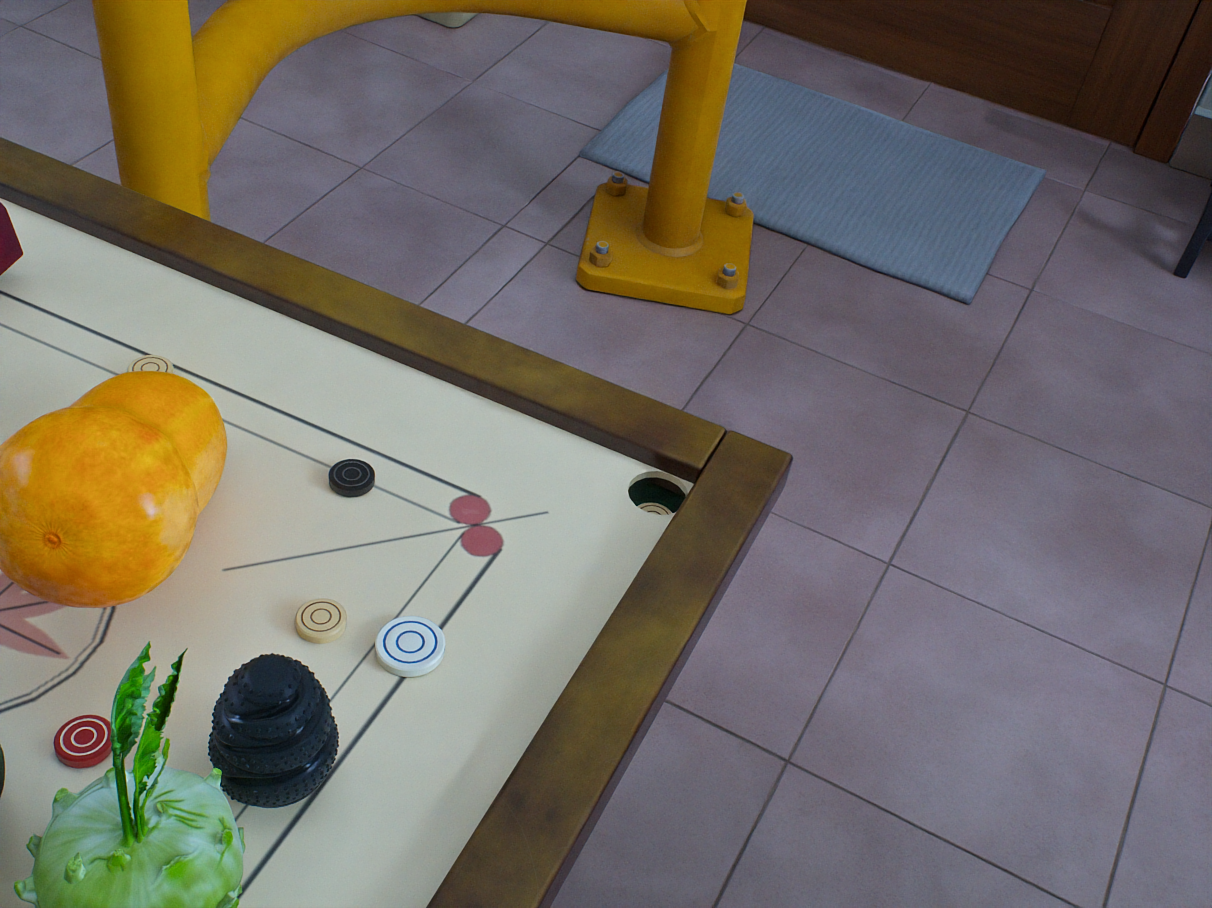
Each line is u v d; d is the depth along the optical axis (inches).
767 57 95.78
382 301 41.23
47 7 89.67
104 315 40.39
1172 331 78.03
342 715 31.56
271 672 27.81
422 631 33.08
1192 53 86.31
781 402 70.33
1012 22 90.21
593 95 89.80
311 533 35.32
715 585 34.69
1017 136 91.57
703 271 75.47
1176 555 65.52
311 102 85.49
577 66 92.19
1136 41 87.46
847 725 56.52
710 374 71.34
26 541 29.55
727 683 57.36
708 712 56.22
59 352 39.09
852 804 53.91
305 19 62.77
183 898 24.68
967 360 74.35
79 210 42.72
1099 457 69.87
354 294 41.32
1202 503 68.31
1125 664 60.44
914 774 55.20
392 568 34.78
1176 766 56.94
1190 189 88.90
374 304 41.09
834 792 54.20
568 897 49.89
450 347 40.08
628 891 50.30
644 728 32.14
